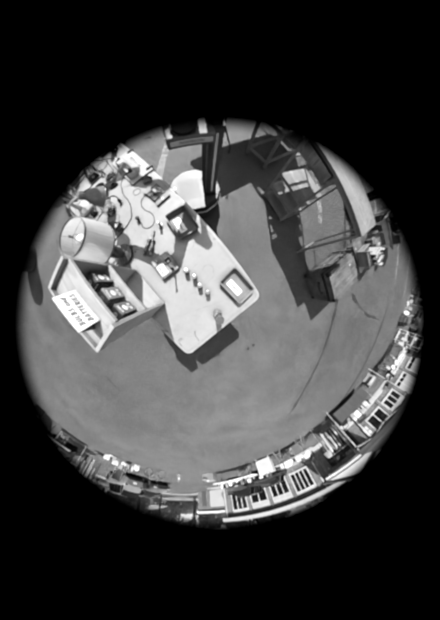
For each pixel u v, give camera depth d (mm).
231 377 2002
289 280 1617
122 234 608
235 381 2045
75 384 1688
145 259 696
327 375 2540
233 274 805
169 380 1876
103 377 1716
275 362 2039
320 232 1418
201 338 919
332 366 2458
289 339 1930
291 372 2201
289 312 1774
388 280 1989
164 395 1974
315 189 810
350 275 1218
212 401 2147
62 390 1694
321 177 497
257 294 871
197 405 2142
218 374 1946
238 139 803
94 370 1649
